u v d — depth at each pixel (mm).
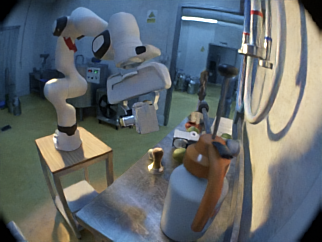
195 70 7413
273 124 460
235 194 457
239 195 424
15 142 1799
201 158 278
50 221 950
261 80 813
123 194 474
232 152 283
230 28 6138
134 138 2567
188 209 284
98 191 1440
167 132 2920
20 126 2265
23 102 3450
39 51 4182
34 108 3158
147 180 554
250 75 596
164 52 2795
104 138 2433
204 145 282
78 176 1571
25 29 3298
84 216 363
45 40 4220
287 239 141
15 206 904
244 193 565
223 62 12015
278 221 206
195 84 6389
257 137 660
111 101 502
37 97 3982
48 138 919
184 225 301
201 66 7243
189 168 290
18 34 3132
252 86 762
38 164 1557
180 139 741
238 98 1082
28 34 3495
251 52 325
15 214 827
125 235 336
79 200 1002
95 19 559
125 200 452
